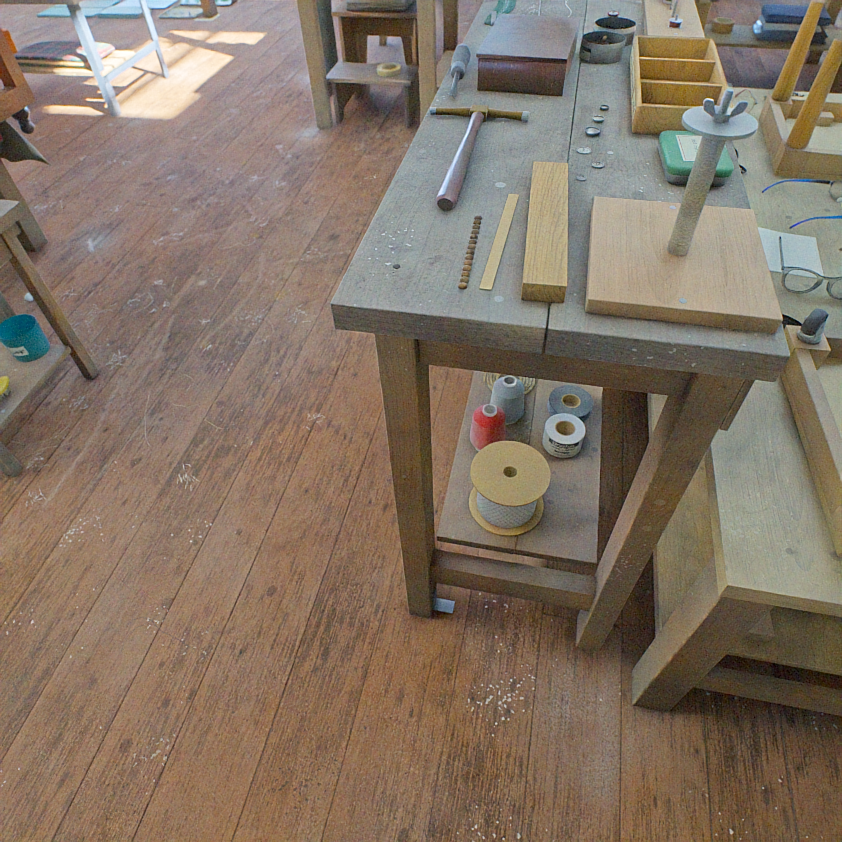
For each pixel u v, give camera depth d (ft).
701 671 3.203
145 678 4.051
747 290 1.908
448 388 5.747
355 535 4.728
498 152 2.713
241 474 5.157
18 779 3.666
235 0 14.801
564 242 2.094
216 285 6.966
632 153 2.667
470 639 4.155
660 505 2.691
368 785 3.594
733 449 2.627
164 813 3.527
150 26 10.747
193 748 3.756
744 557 2.287
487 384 4.653
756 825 3.387
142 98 10.811
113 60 10.125
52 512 4.964
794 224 3.719
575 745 3.698
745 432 2.687
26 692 4.010
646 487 2.632
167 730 3.829
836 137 4.462
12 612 4.391
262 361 6.085
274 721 3.849
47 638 4.254
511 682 3.957
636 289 1.929
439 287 2.067
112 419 5.632
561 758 3.654
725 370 1.884
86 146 9.569
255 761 3.697
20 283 7.137
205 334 6.392
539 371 2.302
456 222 2.336
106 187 8.633
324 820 3.482
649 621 4.193
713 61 3.047
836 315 3.190
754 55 11.225
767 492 2.475
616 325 1.907
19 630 4.299
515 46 3.107
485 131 2.860
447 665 4.045
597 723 3.775
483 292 2.040
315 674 4.035
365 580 4.474
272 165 8.891
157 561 4.633
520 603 4.314
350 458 5.230
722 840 3.347
